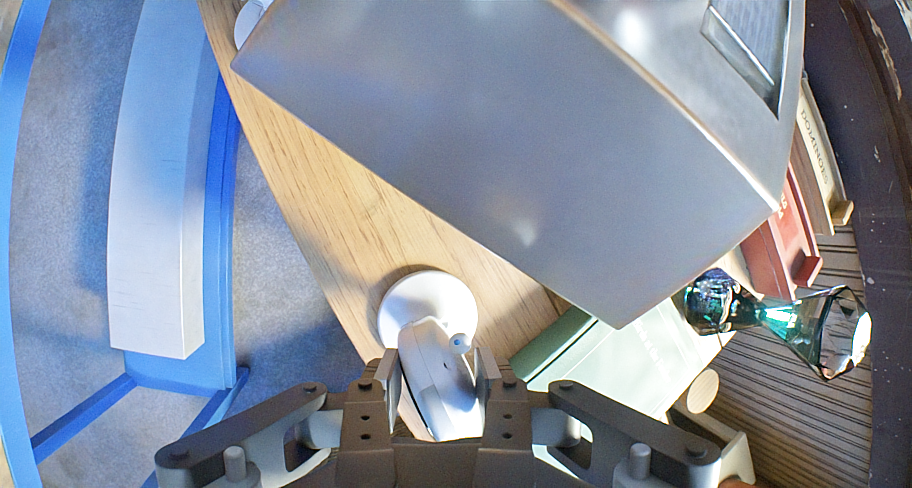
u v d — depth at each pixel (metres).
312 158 0.229
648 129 0.056
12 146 0.209
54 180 0.768
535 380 0.202
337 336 0.868
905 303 0.225
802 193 0.284
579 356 0.209
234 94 0.226
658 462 0.055
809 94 0.282
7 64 0.198
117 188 0.604
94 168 0.805
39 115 0.782
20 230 0.714
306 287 0.876
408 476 0.059
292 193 0.223
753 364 0.536
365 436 0.067
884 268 0.252
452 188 0.092
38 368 0.649
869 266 0.272
